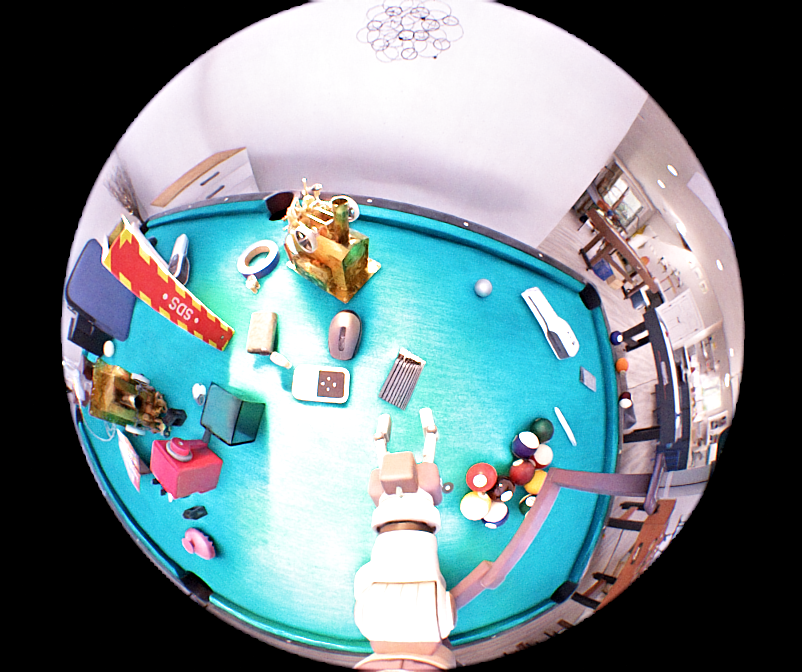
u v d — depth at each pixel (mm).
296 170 1141
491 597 138
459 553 216
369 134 898
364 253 385
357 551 202
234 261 385
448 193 1278
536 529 141
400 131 869
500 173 1015
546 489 177
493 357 398
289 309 364
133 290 81
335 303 386
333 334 328
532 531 141
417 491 105
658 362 817
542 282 539
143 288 97
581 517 243
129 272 68
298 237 284
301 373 309
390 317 394
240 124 606
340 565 179
